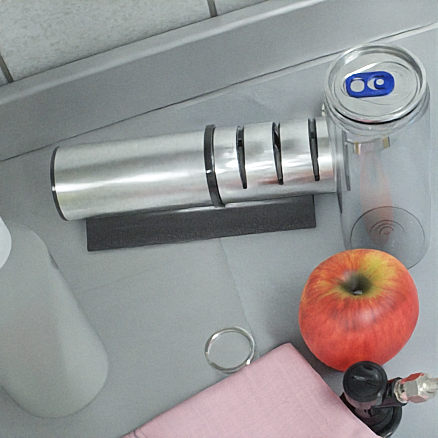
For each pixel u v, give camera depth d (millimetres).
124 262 685
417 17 773
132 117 751
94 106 725
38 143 733
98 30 693
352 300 588
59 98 706
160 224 690
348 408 595
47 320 664
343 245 684
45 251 692
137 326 659
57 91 699
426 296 662
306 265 677
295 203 692
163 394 634
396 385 571
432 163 715
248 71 755
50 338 657
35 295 674
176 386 636
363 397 562
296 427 595
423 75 550
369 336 587
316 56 768
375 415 588
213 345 650
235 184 662
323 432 585
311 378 609
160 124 745
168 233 690
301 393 604
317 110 745
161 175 657
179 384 637
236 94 756
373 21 759
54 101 706
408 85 552
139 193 660
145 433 607
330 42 761
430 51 770
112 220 690
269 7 719
